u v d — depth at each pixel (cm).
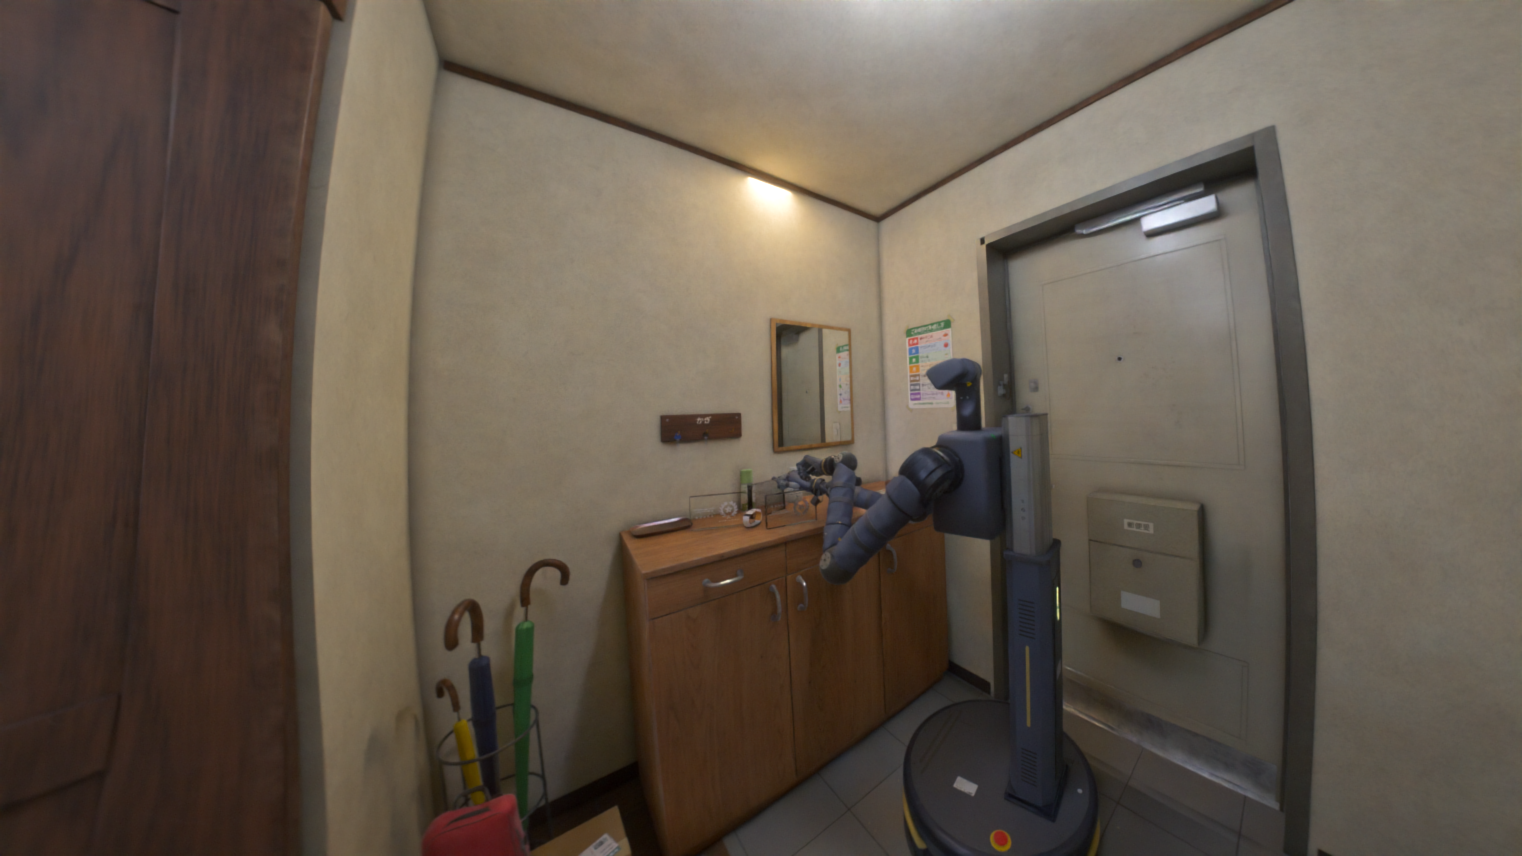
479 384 103.5
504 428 106.8
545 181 115.9
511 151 109.9
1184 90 109.0
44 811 37.7
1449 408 72.4
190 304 43.5
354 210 63.1
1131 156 120.9
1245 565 110.4
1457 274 71.3
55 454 38.1
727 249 156.9
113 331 40.4
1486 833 65.6
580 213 122.4
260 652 45.5
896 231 205.4
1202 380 119.9
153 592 40.8
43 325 38.2
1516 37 64.0
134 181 41.7
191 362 43.4
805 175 172.4
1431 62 72.2
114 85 41.4
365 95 62.7
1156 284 129.7
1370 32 78.9
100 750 38.7
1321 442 88.5
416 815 77.6
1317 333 89.1
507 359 108.2
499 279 107.5
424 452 94.5
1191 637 111.7
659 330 137.9
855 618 135.9
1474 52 67.8
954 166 169.8
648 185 137.2
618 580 123.9
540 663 107.6
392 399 83.2
